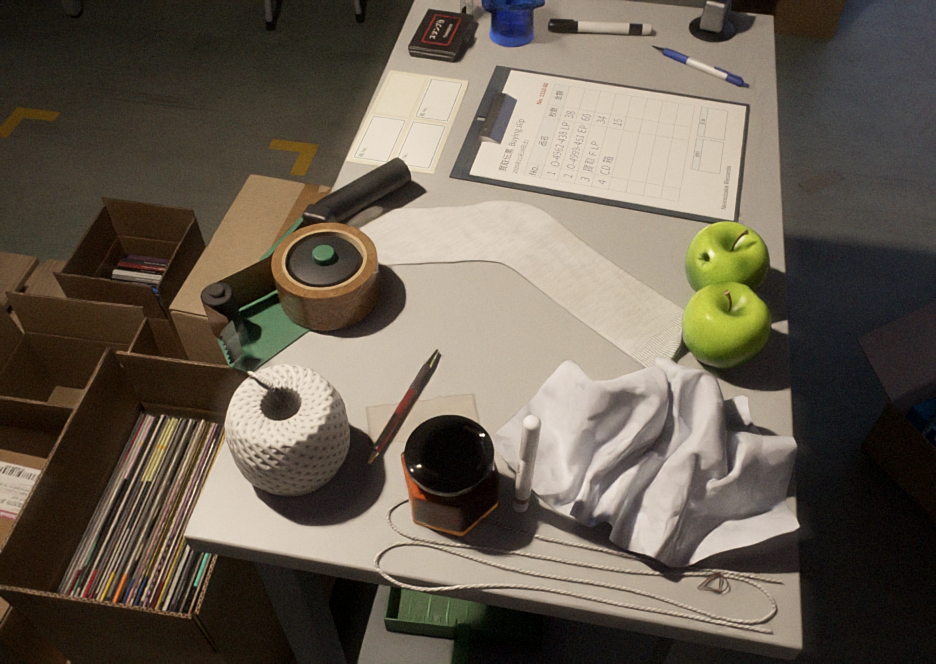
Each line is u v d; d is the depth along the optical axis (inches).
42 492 42.87
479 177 39.49
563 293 35.09
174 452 49.85
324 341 33.69
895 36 106.52
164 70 101.97
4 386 61.47
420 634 53.98
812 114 96.84
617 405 28.27
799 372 74.50
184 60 103.23
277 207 61.43
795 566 27.93
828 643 59.99
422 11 48.36
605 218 37.99
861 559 63.84
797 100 98.44
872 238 84.65
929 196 88.43
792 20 105.04
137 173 90.56
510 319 34.39
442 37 45.63
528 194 38.96
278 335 33.78
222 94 99.06
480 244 36.72
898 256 83.13
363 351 33.39
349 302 32.95
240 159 91.96
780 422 31.37
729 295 30.87
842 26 107.88
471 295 35.18
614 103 42.88
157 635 41.21
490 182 39.28
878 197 88.33
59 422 56.20
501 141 41.00
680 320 34.18
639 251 36.74
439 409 31.72
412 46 45.13
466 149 40.73
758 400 31.97
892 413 65.09
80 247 64.83
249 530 28.71
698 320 31.20
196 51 104.39
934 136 94.44
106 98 98.59
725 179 39.36
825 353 75.79
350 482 29.83
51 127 95.32
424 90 43.71
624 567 27.91
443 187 39.25
